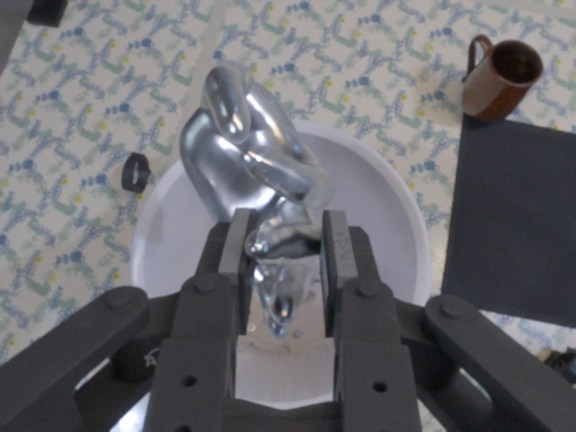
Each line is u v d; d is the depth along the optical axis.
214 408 0.064
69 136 0.691
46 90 0.711
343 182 0.478
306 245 0.128
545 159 0.676
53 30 0.738
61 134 0.692
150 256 0.397
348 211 0.536
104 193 0.669
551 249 0.643
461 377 0.100
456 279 0.633
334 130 0.405
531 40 0.729
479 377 0.080
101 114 0.700
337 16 0.741
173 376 0.069
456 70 0.716
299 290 0.138
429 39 0.730
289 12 0.743
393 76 0.713
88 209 0.663
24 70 0.720
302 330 0.616
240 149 0.181
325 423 0.069
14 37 1.627
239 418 0.069
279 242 0.111
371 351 0.075
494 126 0.689
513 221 0.653
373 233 0.500
